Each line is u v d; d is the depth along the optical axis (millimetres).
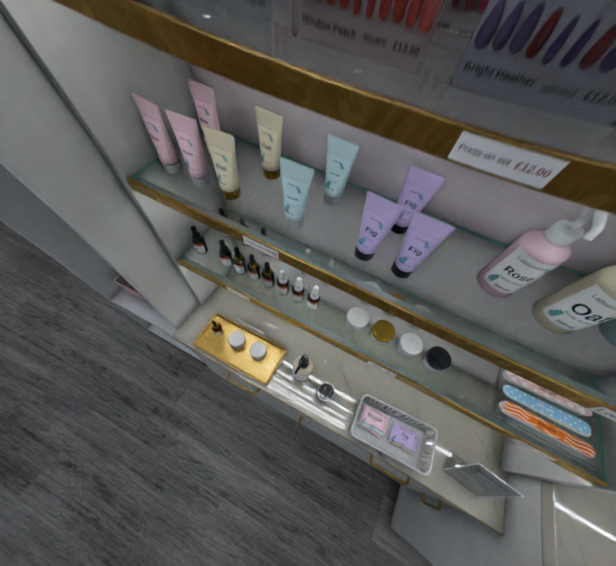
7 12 342
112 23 286
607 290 354
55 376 1555
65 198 474
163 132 478
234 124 606
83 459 1382
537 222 468
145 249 674
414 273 705
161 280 778
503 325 699
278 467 1417
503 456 846
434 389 654
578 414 695
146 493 1333
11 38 361
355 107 232
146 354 1646
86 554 1232
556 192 214
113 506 1306
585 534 658
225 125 621
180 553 1245
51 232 953
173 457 1406
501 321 691
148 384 1565
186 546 1256
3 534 1254
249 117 574
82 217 511
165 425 1472
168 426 1471
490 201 476
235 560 1245
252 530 1294
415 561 1292
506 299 628
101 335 1682
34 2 353
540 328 650
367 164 530
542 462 724
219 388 1583
